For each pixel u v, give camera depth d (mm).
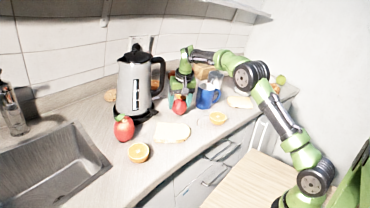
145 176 371
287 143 470
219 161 815
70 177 226
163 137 482
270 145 1590
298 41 1401
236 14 1073
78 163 273
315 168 493
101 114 348
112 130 360
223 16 980
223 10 945
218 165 821
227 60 436
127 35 417
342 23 1333
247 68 415
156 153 444
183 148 527
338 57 1442
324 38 1386
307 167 486
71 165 245
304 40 1396
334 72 1491
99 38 285
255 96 450
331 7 1285
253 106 976
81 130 255
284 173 795
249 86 434
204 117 699
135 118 441
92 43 264
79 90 271
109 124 360
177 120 594
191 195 660
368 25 1330
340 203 279
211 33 974
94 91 348
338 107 1606
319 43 1403
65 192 192
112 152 324
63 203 134
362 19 1314
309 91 1563
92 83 325
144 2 410
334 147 1757
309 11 1302
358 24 1331
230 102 856
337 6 1281
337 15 1309
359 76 1494
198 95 687
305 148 490
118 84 353
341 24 1337
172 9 587
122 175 316
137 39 466
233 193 583
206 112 729
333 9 1291
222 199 542
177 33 712
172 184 507
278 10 1299
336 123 1664
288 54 1445
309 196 516
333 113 1630
